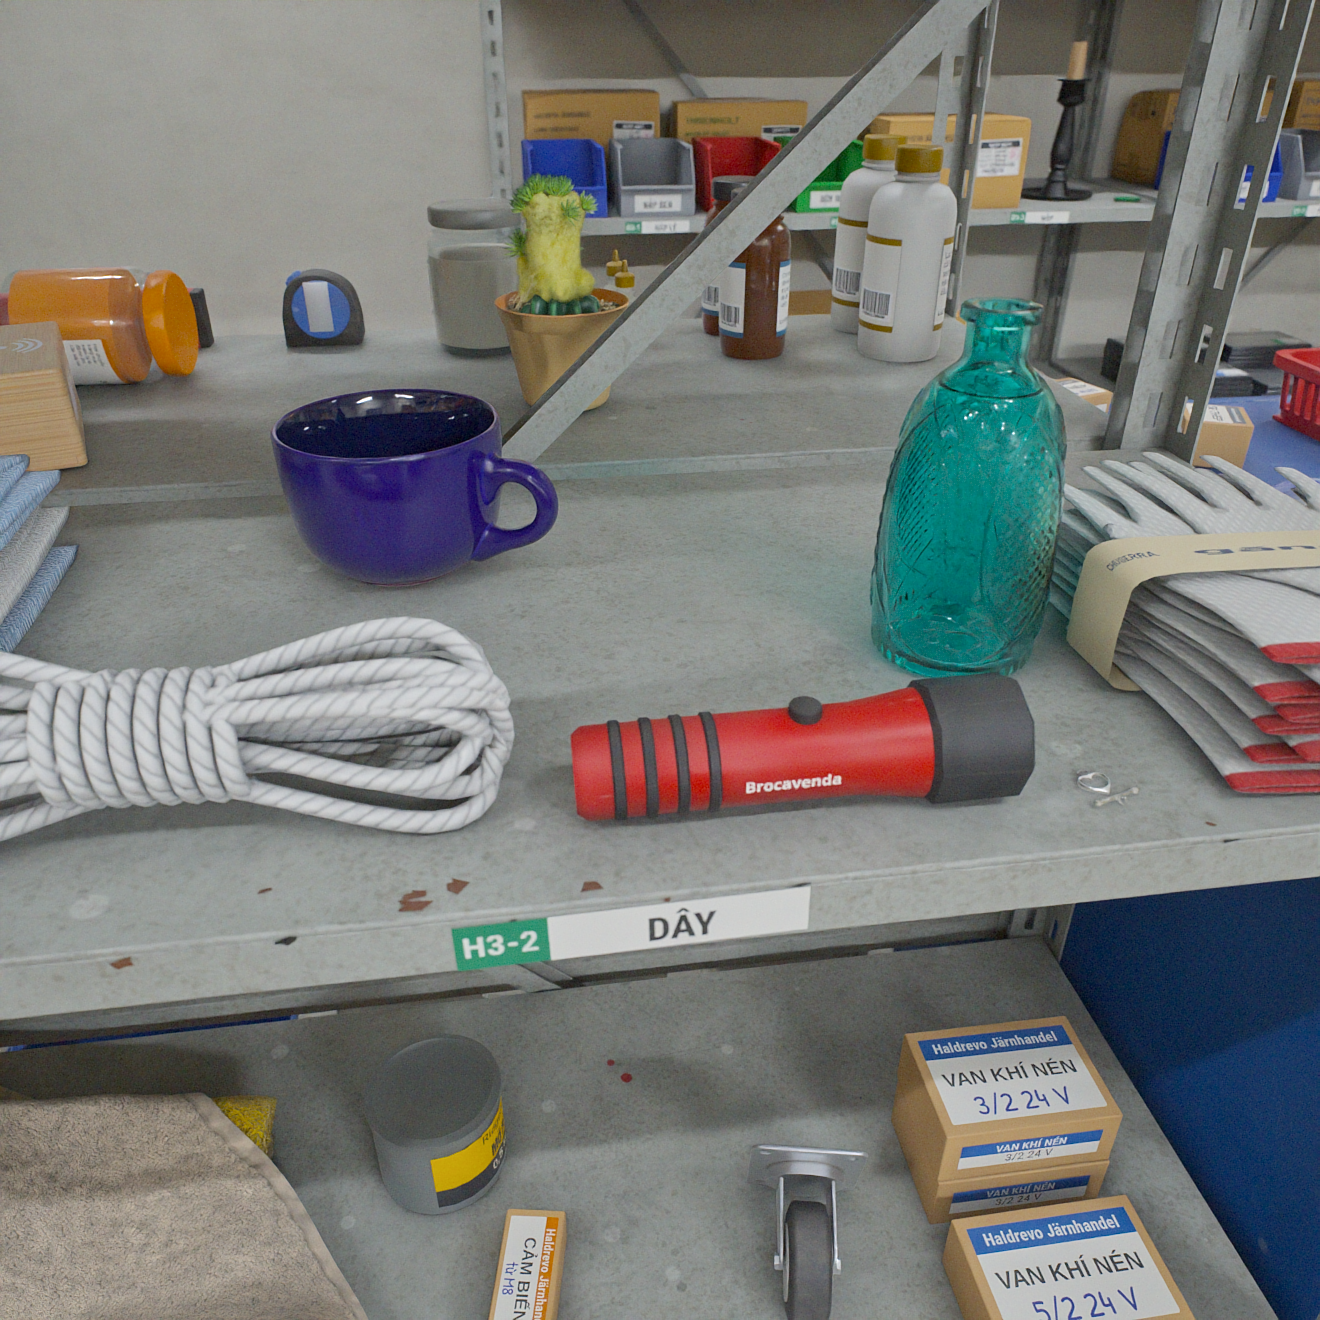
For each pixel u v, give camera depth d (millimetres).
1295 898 749
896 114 2294
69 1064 910
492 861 399
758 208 668
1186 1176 821
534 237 790
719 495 707
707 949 1024
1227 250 2897
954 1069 786
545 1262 733
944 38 634
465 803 413
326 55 2375
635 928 390
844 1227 786
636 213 2165
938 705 407
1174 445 777
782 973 996
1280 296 2986
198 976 372
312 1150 840
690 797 402
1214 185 699
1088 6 2521
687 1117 865
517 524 666
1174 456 769
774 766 401
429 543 560
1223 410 1049
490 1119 776
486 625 555
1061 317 2897
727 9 2442
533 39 2416
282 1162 832
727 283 965
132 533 655
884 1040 930
